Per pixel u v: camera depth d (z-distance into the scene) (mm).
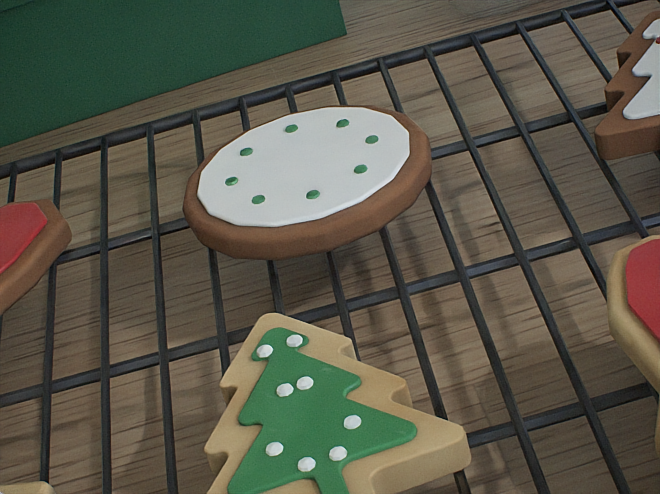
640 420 320
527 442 293
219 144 470
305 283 394
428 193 378
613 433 319
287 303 389
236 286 401
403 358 358
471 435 302
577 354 344
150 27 498
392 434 291
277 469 290
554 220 391
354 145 388
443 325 365
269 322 334
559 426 325
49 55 495
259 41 508
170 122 448
